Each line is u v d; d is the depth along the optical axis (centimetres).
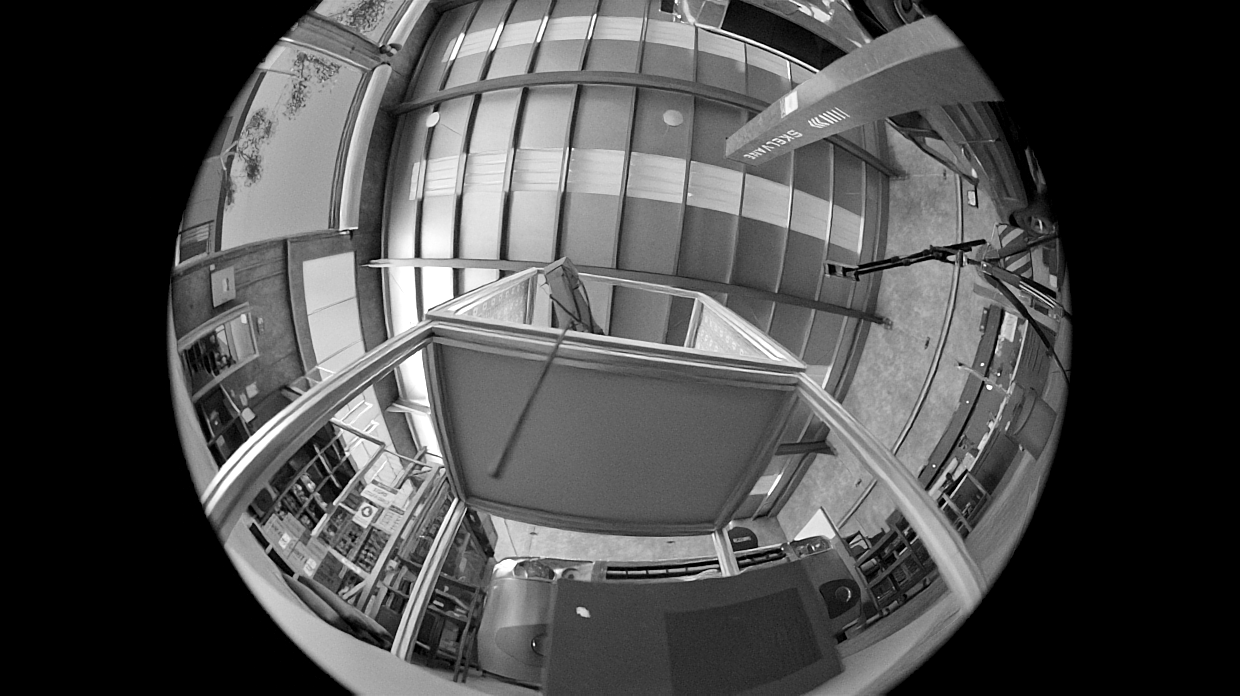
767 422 60.2
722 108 456.8
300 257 286.5
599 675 12.3
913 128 89.0
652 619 20.3
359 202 394.0
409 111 422.0
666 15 358.2
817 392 46.0
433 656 67.4
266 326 212.4
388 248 565.3
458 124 468.5
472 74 418.1
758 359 56.2
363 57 186.1
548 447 61.0
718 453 62.7
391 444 648.6
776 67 396.9
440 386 53.0
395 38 211.8
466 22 324.9
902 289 467.5
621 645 16.5
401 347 38.1
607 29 387.7
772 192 520.2
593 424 58.8
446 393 55.9
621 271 531.6
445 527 54.2
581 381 55.4
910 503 17.9
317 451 301.4
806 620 16.2
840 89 44.6
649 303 607.5
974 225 196.3
